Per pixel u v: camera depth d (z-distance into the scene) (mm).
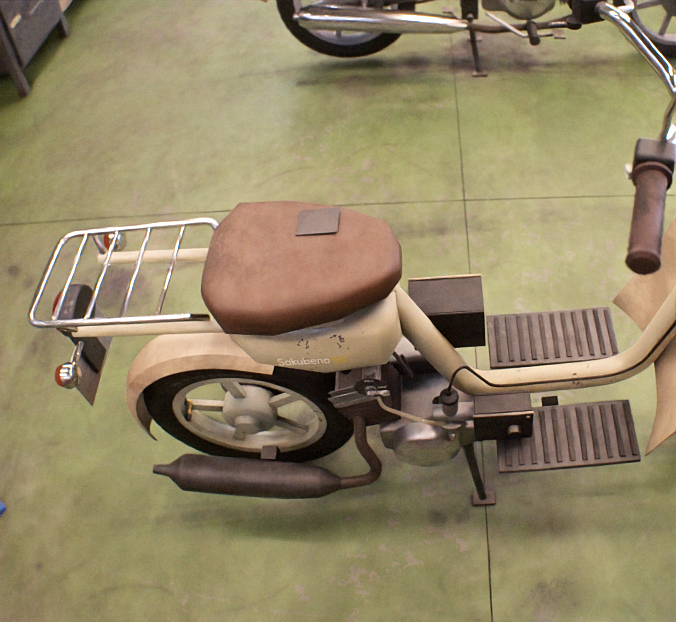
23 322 1743
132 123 2329
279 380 1165
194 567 1299
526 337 1319
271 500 1400
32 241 1955
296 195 2023
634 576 1253
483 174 2049
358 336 984
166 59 2613
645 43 811
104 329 974
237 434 1381
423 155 2118
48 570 1282
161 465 1210
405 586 1269
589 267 1792
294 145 2182
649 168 612
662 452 1431
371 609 1240
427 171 2068
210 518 1373
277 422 1338
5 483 1418
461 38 2582
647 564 1267
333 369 1037
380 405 1174
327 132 2218
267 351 1000
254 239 966
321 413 1278
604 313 1334
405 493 1403
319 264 933
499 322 1348
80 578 1274
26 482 1422
